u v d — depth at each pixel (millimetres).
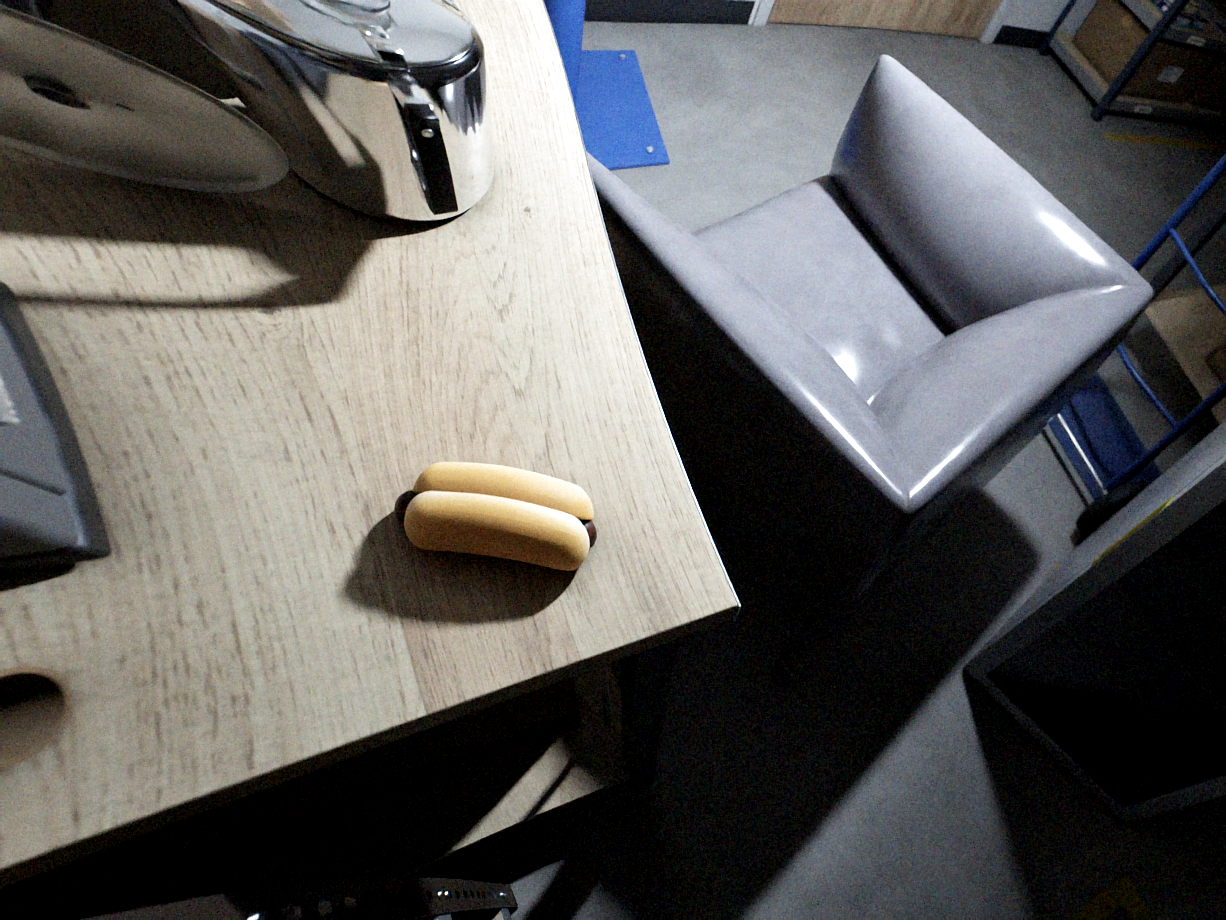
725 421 923
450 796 847
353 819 790
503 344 510
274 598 360
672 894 1067
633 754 876
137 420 376
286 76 404
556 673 435
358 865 775
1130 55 2983
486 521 407
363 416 426
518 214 566
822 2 2403
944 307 1358
